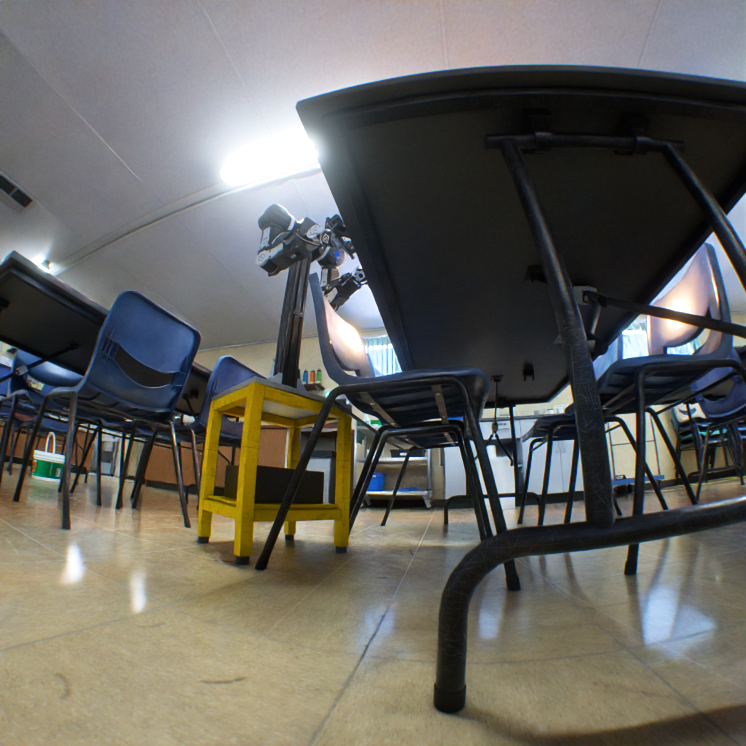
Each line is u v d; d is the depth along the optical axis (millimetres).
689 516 189
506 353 1215
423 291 851
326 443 4006
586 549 211
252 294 3574
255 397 793
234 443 1842
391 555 870
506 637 315
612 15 855
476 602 452
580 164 431
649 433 3063
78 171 1705
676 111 276
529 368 1357
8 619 193
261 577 580
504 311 924
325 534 1267
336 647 311
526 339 1092
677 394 1621
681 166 296
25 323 925
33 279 676
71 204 1980
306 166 2006
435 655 289
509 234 623
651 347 944
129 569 474
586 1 834
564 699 177
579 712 157
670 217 485
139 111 1412
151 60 1135
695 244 508
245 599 443
